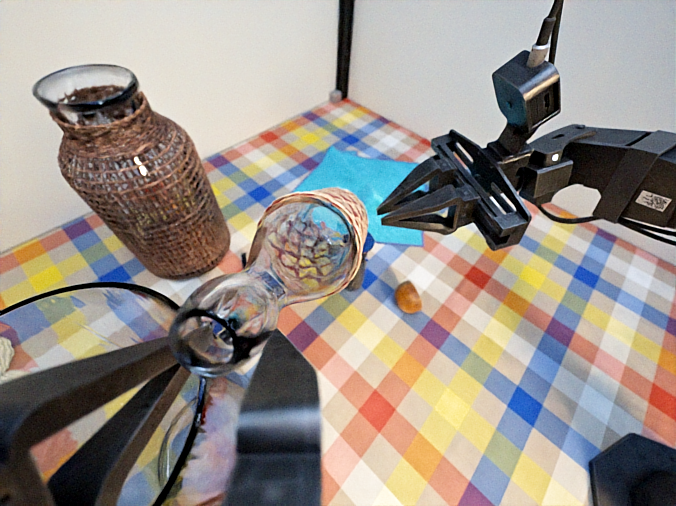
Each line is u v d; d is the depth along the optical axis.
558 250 0.611
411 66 0.736
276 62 0.708
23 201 0.509
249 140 0.770
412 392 0.432
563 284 0.562
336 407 0.414
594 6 0.479
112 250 0.545
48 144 0.489
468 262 0.579
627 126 0.533
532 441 0.405
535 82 0.210
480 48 0.616
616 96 0.521
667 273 0.593
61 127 0.318
